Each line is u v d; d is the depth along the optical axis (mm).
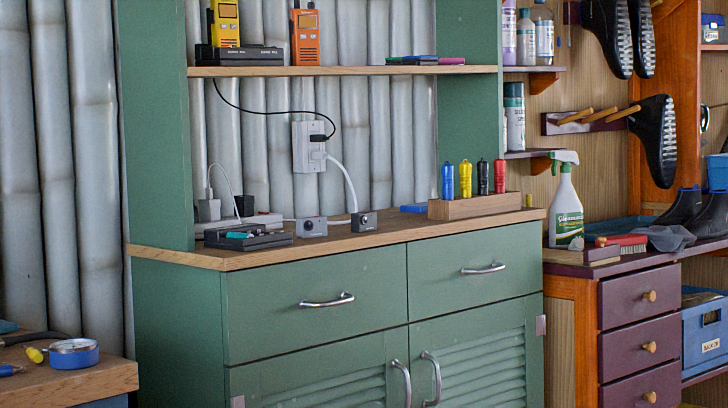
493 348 2520
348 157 2651
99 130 2158
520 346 2601
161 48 2045
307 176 2546
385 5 2688
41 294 2100
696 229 3031
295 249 2067
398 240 2263
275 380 2060
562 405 2713
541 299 2633
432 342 2365
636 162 3441
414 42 2795
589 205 3305
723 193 3126
